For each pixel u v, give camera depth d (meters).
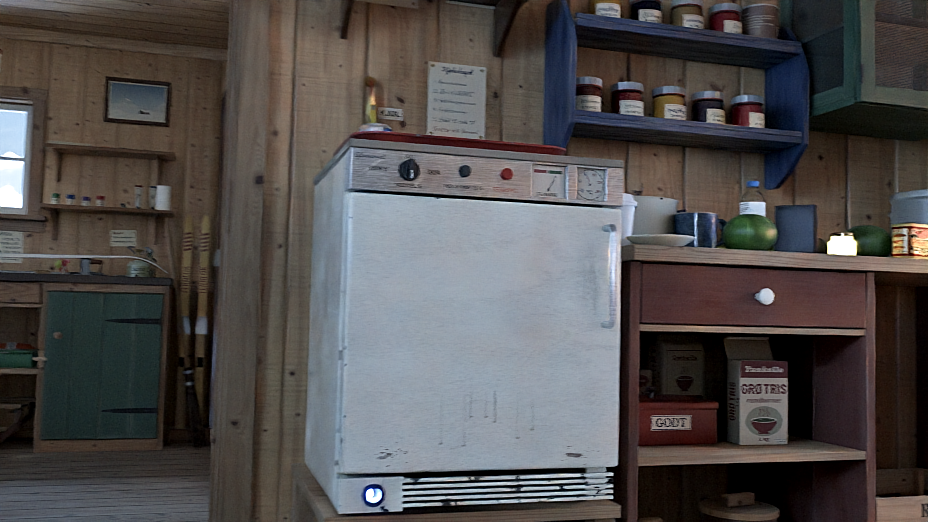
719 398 2.377
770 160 2.425
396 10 2.171
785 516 2.131
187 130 5.005
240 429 1.996
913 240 1.969
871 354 1.899
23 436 4.660
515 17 2.262
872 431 1.889
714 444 1.933
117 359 4.311
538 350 1.591
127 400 4.315
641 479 2.297
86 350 4.273
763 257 1.809
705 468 2.354
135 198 4.795
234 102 2.046
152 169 4.932
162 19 4.569
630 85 2.212
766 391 1.958
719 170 2.414
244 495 1.991
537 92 2.269
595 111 2.133
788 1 2.442
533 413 1.582
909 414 2.556
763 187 2.452
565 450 1.596
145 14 4.498
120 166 4.884
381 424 1.501
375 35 2.152
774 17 2.337
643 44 2.268
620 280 1.783
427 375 1.529
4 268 4.689
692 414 1.919
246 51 2.044
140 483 3.536
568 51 2.125
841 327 1.881
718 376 2.380
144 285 4.386
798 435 2.098
